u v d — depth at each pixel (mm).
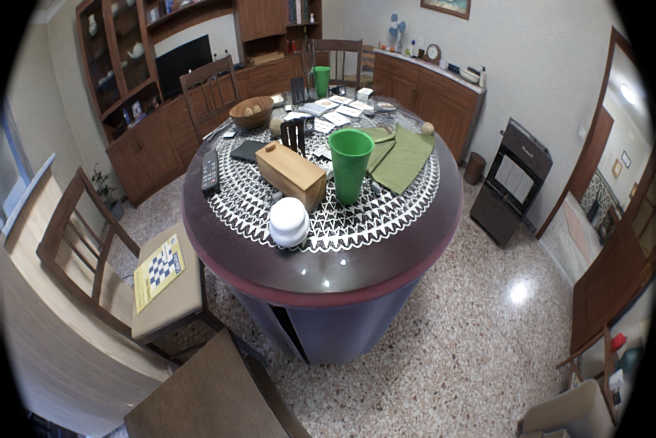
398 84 1797
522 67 829
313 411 690
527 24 574
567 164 687
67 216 214
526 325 752
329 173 419
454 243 1222
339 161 304
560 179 799
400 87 1793
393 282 281
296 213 290
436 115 1575
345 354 631
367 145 329
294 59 1967
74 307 191
